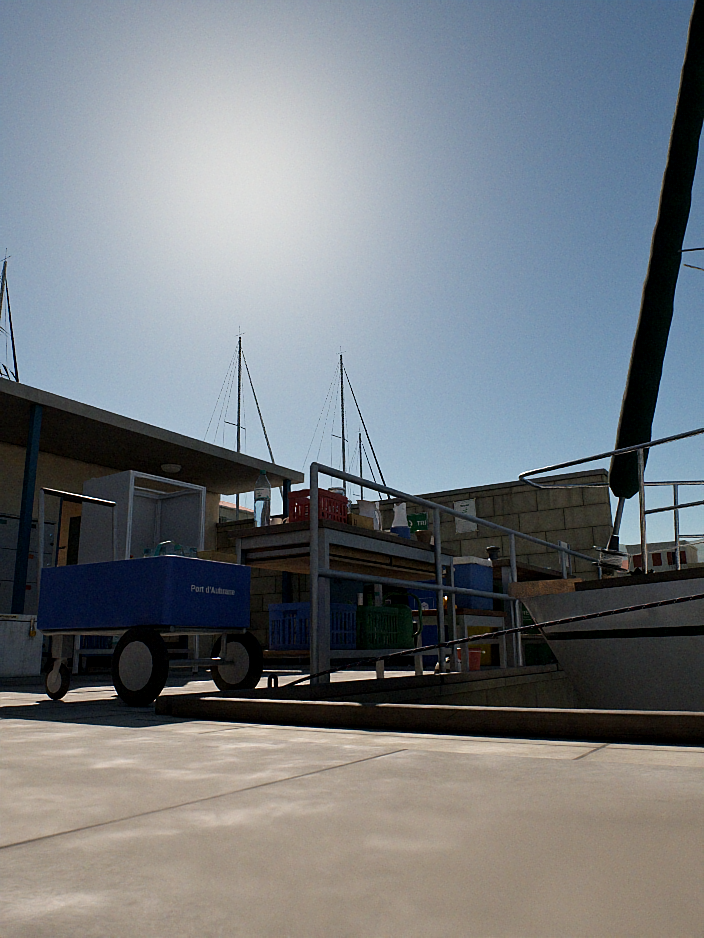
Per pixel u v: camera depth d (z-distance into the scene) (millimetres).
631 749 1404
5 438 7934
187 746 1560
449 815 887
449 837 784
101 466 9153
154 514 6976
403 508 4613
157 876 658
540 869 663
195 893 610
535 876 643
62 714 2361
